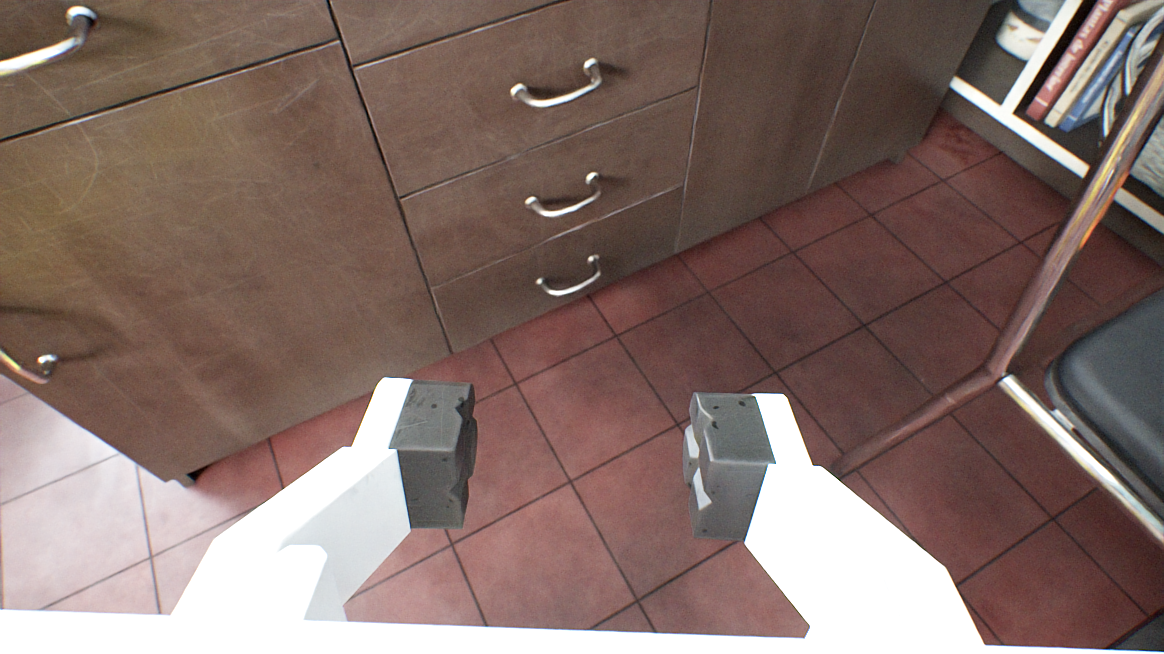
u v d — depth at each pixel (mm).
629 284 1233
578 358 1142
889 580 76
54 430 1085
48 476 1039
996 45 1471
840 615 74
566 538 964
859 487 998
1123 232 1265
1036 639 874
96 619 61
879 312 1183
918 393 1088
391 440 92
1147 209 1183
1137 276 1216
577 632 63
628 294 1219
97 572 952
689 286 1227
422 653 59
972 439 1039
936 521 966
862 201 1342
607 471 1022
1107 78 1201
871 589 74
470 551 957
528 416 1080
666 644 61
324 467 87
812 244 1279
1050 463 1013
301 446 1059
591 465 1029
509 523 979
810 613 91
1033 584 913
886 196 1349
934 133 1456
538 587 926
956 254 1256
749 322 1177
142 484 1028
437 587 929
